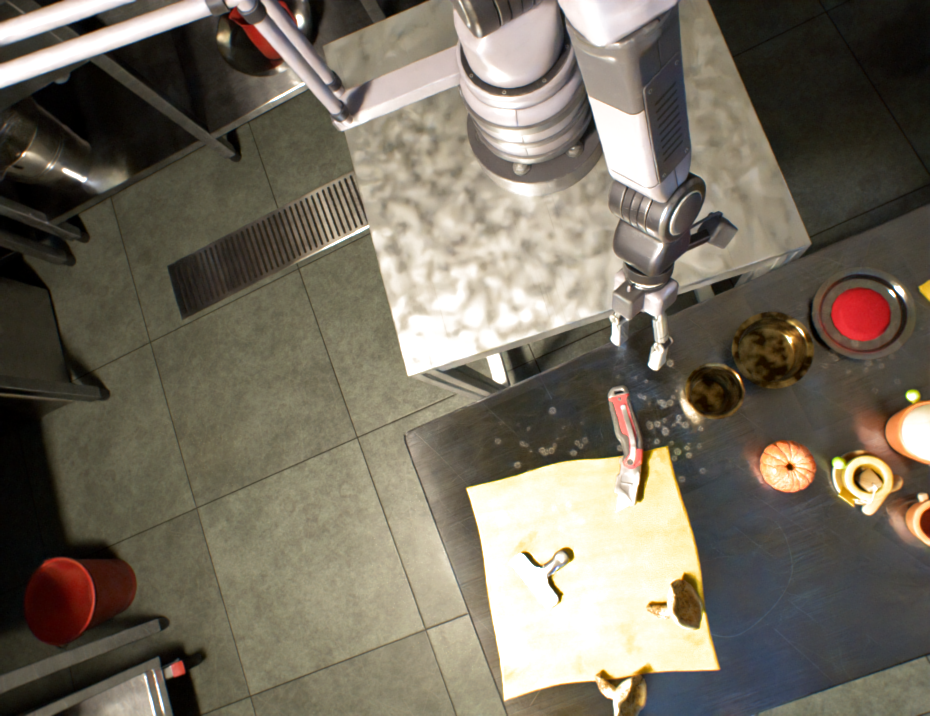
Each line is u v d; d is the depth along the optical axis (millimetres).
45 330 2092
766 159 893
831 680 776
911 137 1668
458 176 991
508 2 628
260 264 2031
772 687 788
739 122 909
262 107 1919
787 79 1763
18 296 2046
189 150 1969
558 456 891
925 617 765
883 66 1712
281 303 1995
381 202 1013
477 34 652
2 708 1984
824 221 1683
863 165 1683
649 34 357
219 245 2076
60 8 598
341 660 1777
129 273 2140
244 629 1853
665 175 467
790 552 808
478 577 888
